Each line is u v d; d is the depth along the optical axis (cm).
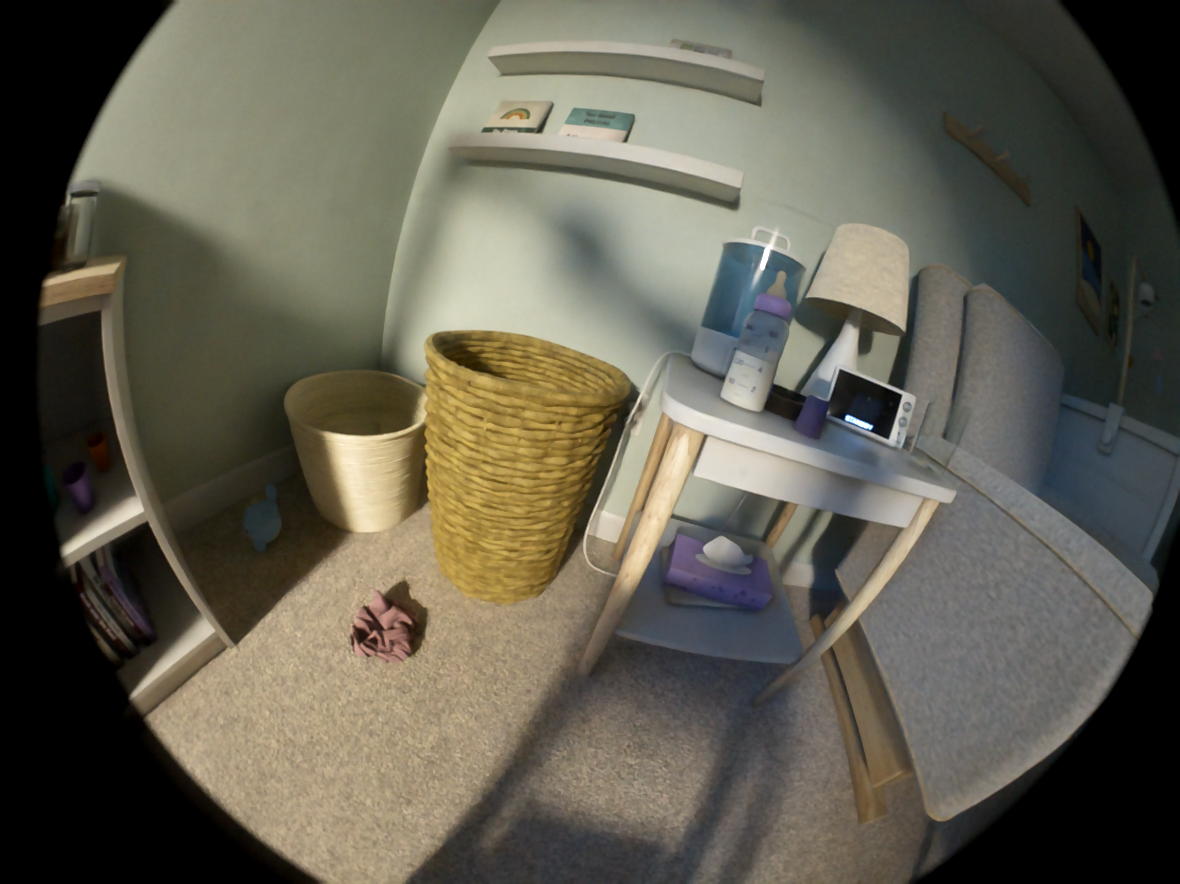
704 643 43.4
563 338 83.3
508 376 77.0
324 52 29.3
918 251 61.4
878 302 45.7
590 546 86.8
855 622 48.7
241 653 16.8
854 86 54.1
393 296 90.8
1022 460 37.9
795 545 83.0
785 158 64.6
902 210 60.2
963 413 44.4
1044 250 44.4
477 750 26.6
